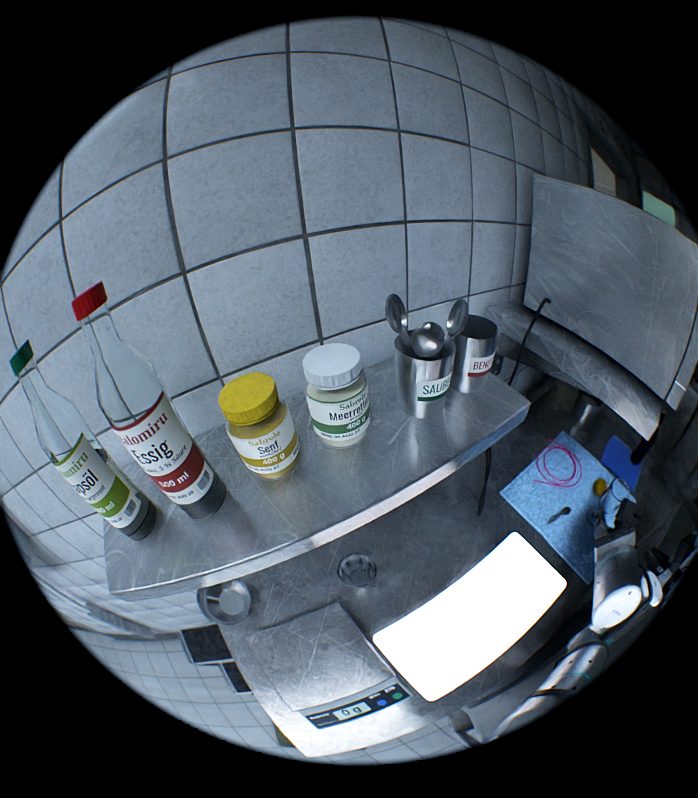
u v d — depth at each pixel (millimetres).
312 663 340
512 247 498
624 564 219
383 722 236
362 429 340
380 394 423
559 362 430
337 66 164
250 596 510
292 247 316
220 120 169
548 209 356
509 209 436
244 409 252
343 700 275
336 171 278
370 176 301
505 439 822
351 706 262
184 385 337
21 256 86
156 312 269
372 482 310
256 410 258
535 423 854
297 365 415
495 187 391
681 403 944
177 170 186
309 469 330
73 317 197
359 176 295
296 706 246
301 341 397
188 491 241
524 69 177
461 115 273
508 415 367
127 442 184
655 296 229
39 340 168
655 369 271
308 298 367
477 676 305
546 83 208
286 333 379
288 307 359
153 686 447
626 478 591
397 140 278
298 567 578
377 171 300
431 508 680
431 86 221
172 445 215
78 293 189
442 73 201
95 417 274
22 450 180
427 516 663
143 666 563
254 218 272
